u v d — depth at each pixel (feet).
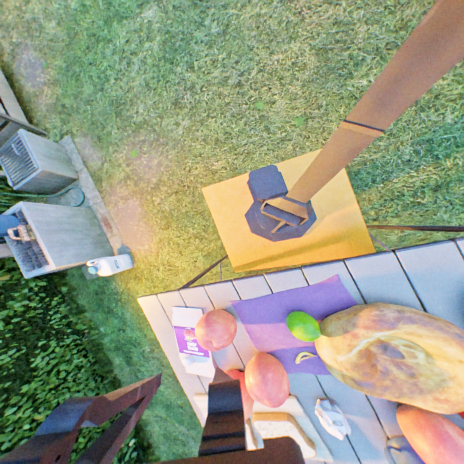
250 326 0.981
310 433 0.934
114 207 4.149
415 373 0.684
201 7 2.843
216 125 3.081
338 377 0.766
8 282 3.819
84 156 4.193
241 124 2.943
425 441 0.637
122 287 4.355
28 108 4.549
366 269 0.762
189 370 1.170
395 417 0.821
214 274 3.575
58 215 3.586
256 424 0.985
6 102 3.925
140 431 5.001
